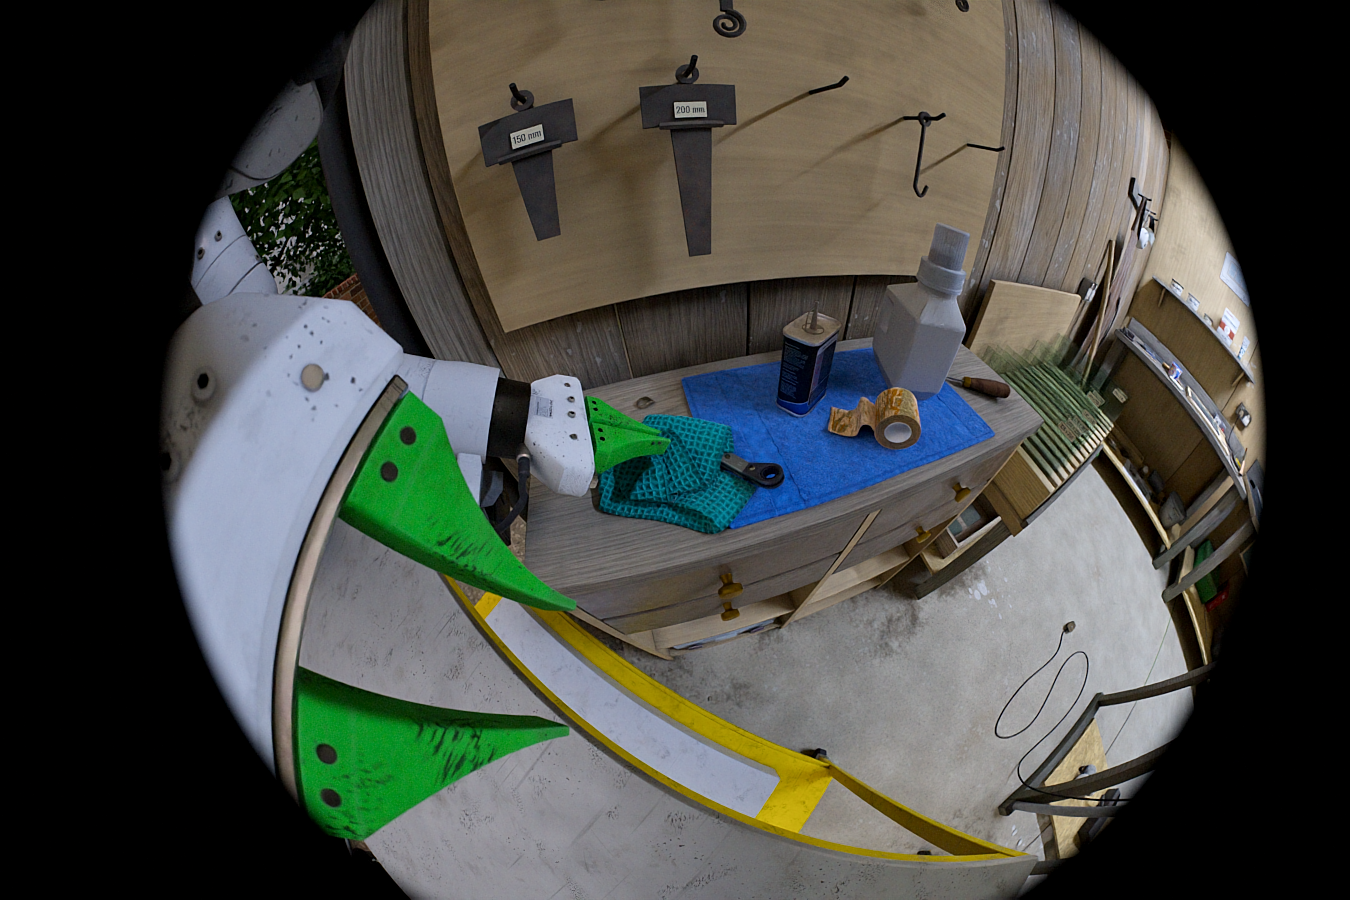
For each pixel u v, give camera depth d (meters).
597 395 0.451
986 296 0.522
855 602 1.009
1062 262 0.520
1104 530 0.932
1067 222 0.415
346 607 0.194
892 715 0.707
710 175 0.253
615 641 0.958
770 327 0.503
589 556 0.285
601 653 0.752
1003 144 0.284
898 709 0.717
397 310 0.308
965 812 0.353
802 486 0.326
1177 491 0.623
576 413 0.244
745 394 0.429
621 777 0.142
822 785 0.471
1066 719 0.426
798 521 0.303
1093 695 0.422
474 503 0.072
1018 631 0.781
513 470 0.563
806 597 0.652
